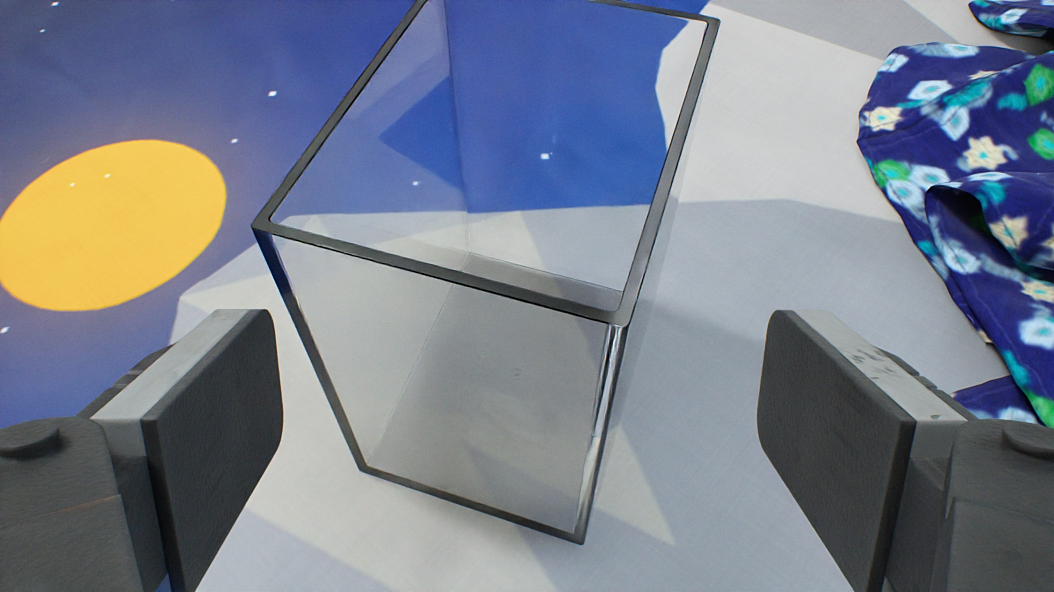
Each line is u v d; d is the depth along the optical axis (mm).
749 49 312
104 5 346
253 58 317
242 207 264
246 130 289
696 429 208
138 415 72
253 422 99
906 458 72
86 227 261
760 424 110
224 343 90
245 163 278
